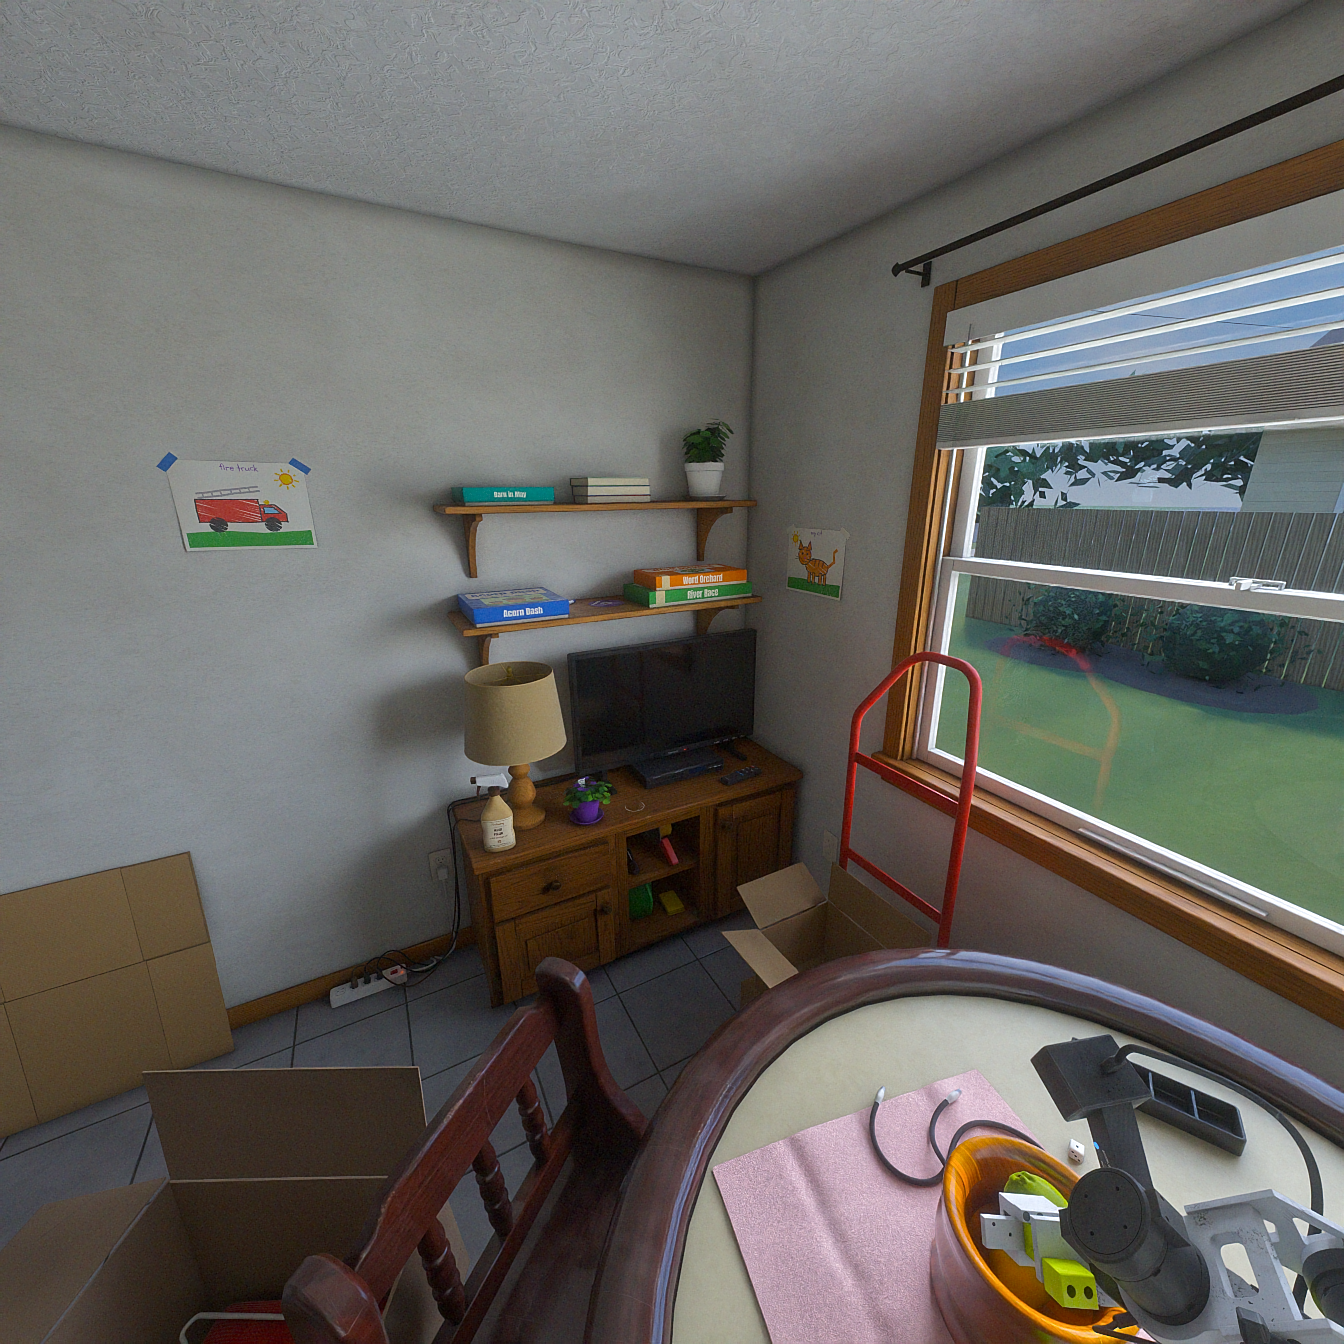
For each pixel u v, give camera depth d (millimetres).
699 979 2017
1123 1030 983
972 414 1372
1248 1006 1125
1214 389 1003
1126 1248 402
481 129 1172
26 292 1281
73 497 1391
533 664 1844
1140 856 1272
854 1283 679
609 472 1965
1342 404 885
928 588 1611
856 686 1886
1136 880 1231
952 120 1143
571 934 1872
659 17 888
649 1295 646
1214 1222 422
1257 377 955
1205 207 998
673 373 1979
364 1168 1084
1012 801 1522
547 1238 944
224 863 1737
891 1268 690
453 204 1495
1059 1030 986
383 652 1784
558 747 1747
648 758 2140
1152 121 1055
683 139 1199
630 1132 1020
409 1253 712
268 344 1478
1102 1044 519
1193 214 1012
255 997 1880
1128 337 1119
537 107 1101
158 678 1551
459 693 1924
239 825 1729
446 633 1855
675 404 2011
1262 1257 391
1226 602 1092
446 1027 1854
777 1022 960
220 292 1415
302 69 1015
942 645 1636
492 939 1758
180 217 1355
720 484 2004
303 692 1713
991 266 1324
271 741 1709
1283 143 927
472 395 1715
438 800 1987
